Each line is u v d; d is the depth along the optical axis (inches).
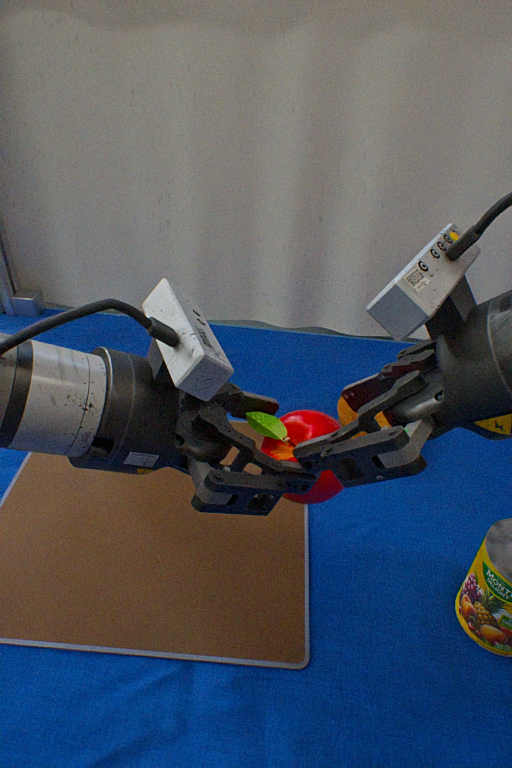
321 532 22.71
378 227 30.80
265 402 16.81
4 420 10.64
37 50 27.71
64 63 28.02
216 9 25.69
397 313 10.05
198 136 29.28
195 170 30.42
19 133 30.75
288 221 31.48
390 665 18.37
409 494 24.53
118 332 34.91
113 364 11.93
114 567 21.00
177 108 28.63
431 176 28.99
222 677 17.91
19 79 28.85
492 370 10.03
